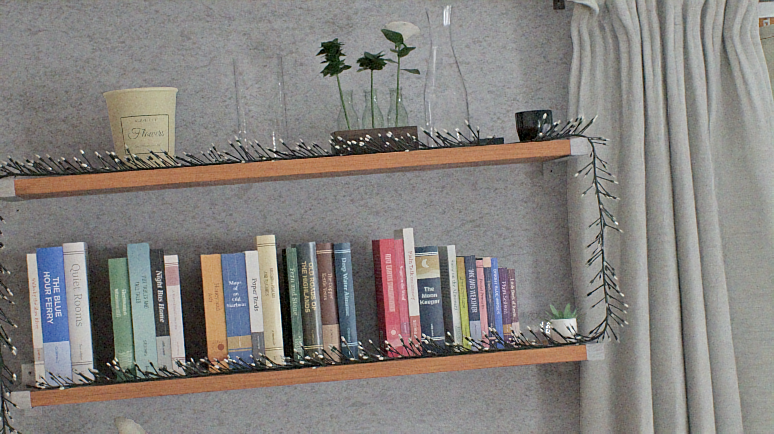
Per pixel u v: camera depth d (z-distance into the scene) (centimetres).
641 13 373.9
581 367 377.3
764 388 380.8
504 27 385.9
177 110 378.5
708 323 377.3
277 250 380.1
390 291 361.2
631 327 373.0
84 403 375.4
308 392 380.1
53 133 375.8
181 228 378.1
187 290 378.0
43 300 354.7
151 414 376.7
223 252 378.9
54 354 354.5
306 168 353.2
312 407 380.2
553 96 386.7
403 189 383.0
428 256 362.8
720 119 380.9
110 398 348.4
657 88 374.6
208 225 378.7
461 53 384.9
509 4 386.2
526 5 386.5
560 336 363.5
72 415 375.1
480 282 362.9
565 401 385.7
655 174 374.9
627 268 373.8
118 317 355.9
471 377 383.7
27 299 374.6
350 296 360.1
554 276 386.0
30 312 374.6
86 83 376.7
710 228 375.8
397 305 361.3
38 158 375.4
